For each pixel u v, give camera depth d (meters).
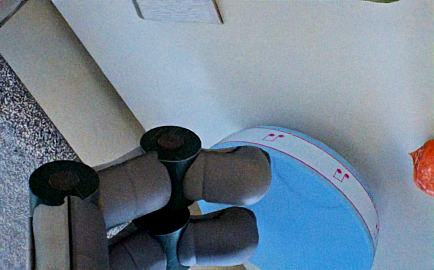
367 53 0.520
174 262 0.267
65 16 0.634
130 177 0.251
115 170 0.250
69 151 0.654
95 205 0.244
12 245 0.751
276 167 0.618
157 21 0.590
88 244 0.229
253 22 0.549
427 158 0.517
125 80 0.646
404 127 0.542
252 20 0.548
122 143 0.696
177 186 0.259
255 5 0.539
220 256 0.264
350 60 0.530
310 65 0.548
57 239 0.231
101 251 0.231
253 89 0.587
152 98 0.644
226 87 0.598
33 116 0.637
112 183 0.248
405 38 0.499
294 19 0.531
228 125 0.622
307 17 0.525
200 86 0.610
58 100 0.665
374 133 0.558
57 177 0.245
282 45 0.549
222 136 0.633
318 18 0.521
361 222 0.547
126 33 0.613
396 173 0.570
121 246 0.258
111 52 0.634
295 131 0.566
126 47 0.623
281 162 0.612
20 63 0.647
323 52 0.536
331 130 0.575
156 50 0.609
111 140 0.690
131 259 0.257
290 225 0.633
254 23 0.549
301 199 0.625
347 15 0.509
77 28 0.636
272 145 0.551
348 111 0.557
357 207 0.548
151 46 0.609
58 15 0.668
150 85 0.636
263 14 0.541
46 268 0.225
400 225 0.600
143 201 0.252
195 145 0.260
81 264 0.222
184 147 0.259
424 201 0.574
